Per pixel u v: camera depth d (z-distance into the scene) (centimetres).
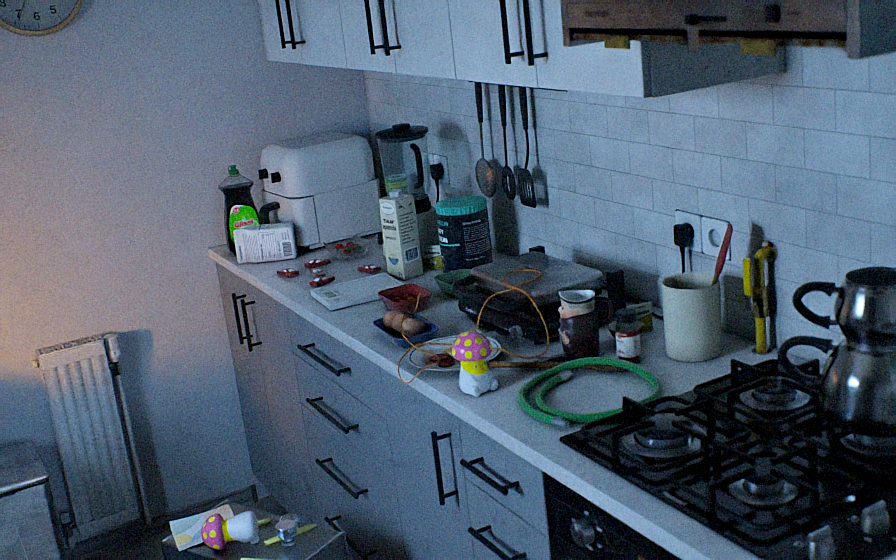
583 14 169.5
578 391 209.7
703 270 233.8
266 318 317.2
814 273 205.5
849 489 159.0
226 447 368.3
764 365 207.6
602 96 251.6
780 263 212.9
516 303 233.0
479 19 228.1
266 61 350.0
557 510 188.8
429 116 330.1
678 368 215.1
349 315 269.5
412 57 258.9
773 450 176.7
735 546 152.1
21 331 329.2
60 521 345.7
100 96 327.5
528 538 200.9
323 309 276.4
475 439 211.4
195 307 354.0
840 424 170.9
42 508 307.3
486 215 288.8
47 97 320.4
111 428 337.4
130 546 355.1
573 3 171.2
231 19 342.1
